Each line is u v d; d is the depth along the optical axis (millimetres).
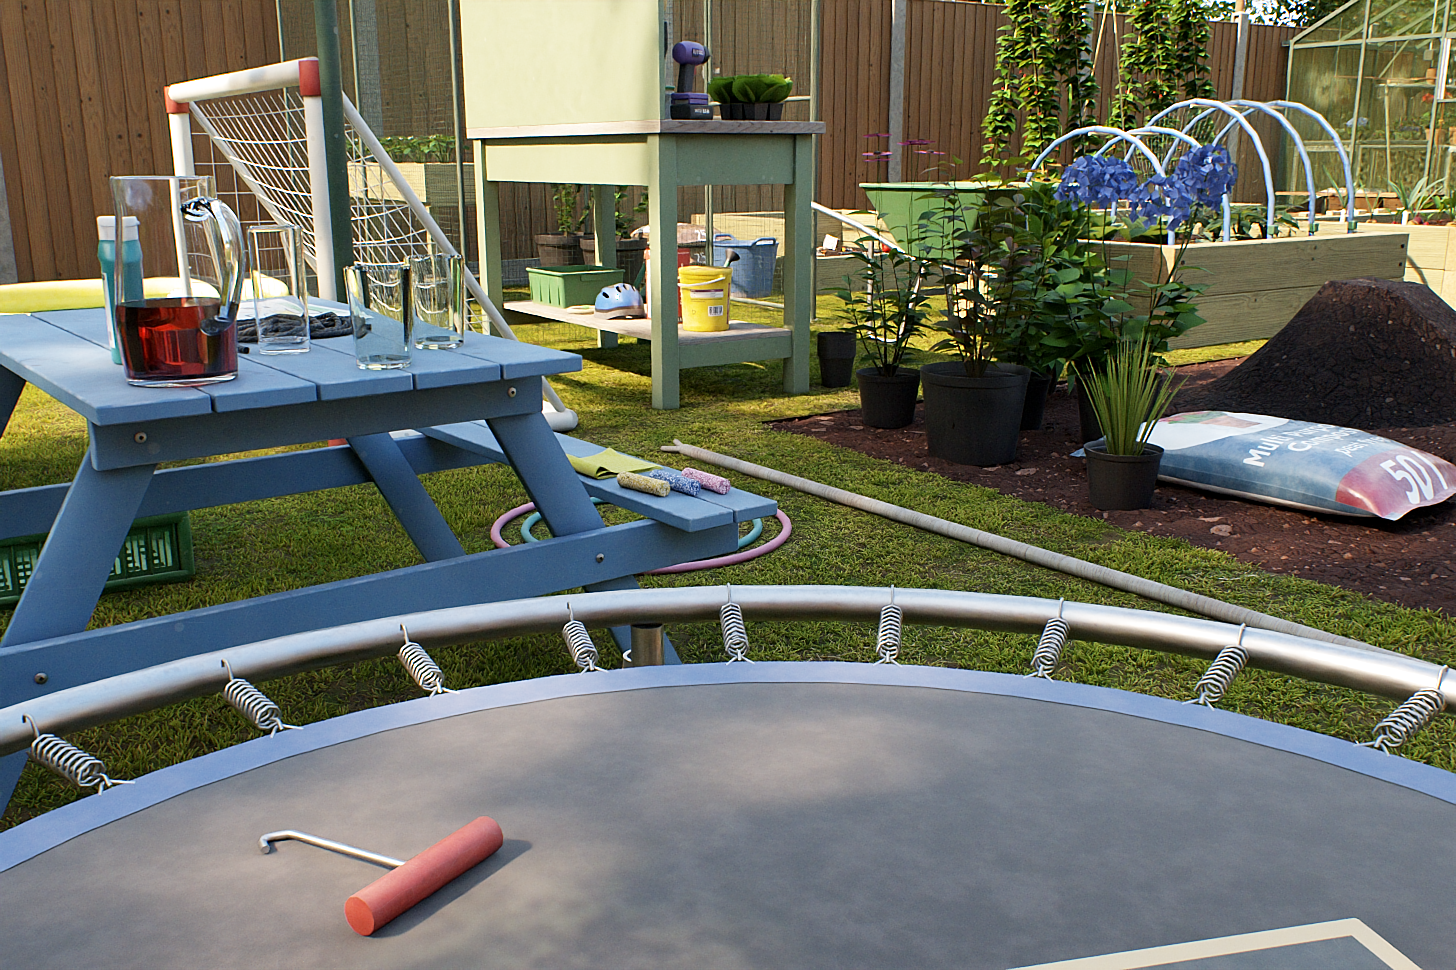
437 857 718
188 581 2409
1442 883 728
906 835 780
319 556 2529
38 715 931
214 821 801
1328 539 2678
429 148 5715
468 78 4826
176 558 2384
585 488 1925
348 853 751
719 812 808
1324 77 11844
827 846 768
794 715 947
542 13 4275
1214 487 2964
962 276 3218
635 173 3984
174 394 1323
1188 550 2545
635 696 982
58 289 5619
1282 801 820
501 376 1523
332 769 867
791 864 749
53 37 6372
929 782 846
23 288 5523
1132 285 5257
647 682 1006
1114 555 2513
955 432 3299
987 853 760
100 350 1625
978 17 9505
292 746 900
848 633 2115
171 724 1790
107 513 1380
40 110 6403
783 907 706
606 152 4114
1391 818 799
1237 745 897
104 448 1346
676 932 684
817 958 661
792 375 4261
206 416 1401
